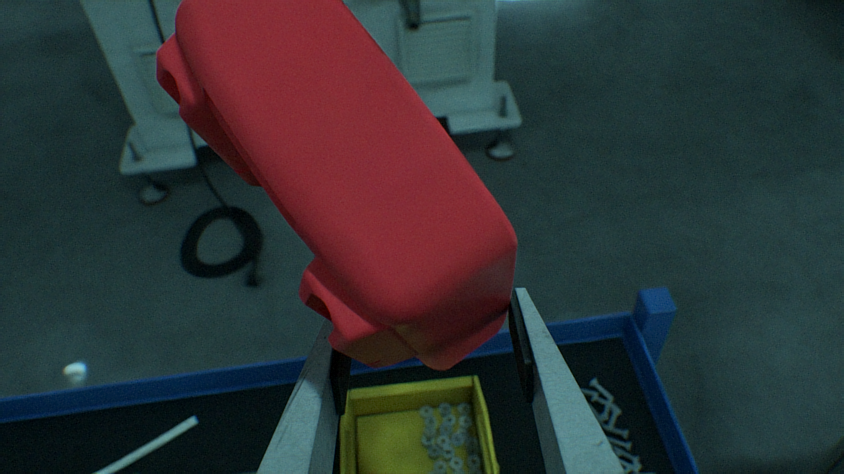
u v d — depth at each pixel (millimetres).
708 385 1462
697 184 1877
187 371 1550
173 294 1704
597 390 576
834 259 1677
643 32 2404
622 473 122
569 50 2349
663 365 1501
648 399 570
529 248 1749
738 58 2270
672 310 559
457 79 1809
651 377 562
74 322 1659
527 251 1743
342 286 123
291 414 144
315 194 118
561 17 2497
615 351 601
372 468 536
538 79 2243
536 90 2203
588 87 2201
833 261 1673
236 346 1589
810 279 1639
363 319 124
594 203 1847
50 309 1690
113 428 574
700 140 2000
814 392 1439
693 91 2160
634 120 2077
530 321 171
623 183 1894
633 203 1840
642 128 2050
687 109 2101
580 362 596
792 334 1538
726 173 1901
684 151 1971
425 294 119
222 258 1777
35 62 2466
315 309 138
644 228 1777
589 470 123
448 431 549
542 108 2138
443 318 137
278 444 136
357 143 119
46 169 2055
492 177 1936
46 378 1555
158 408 585
